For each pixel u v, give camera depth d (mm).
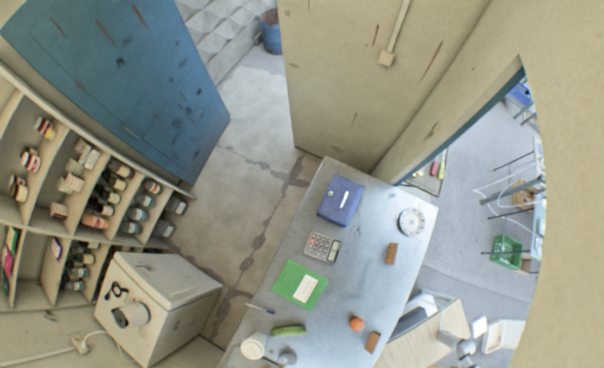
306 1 698
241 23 2140
